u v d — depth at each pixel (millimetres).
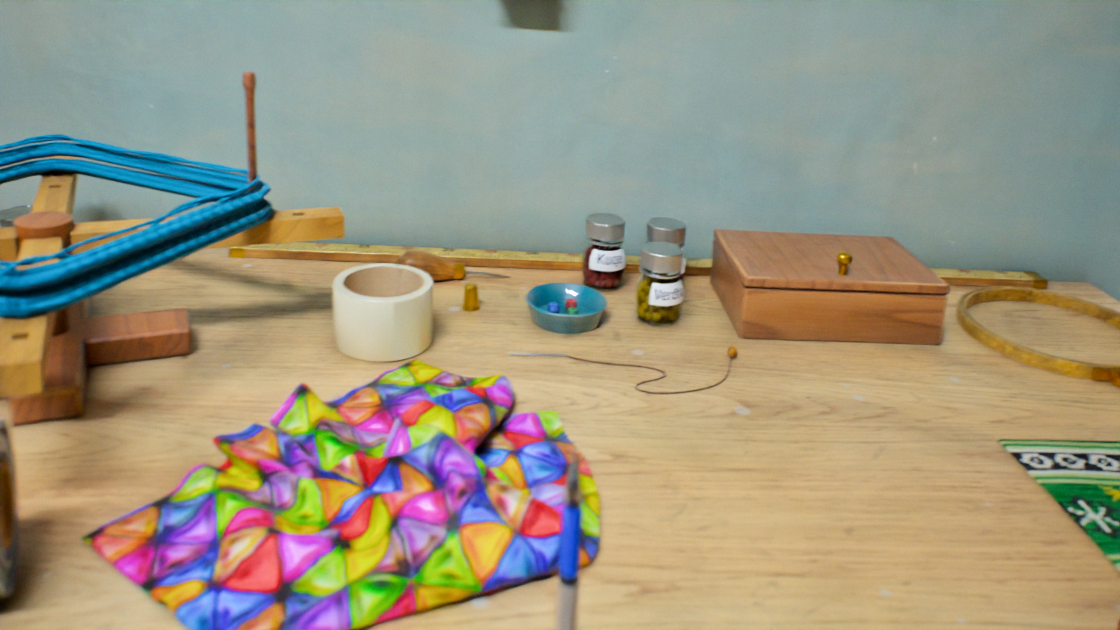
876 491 722
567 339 935
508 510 619
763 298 957
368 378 830
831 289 962
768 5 1089
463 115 1090
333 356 865
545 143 1107
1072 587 631
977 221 1178
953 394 885
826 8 1096
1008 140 1156
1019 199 1176
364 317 849
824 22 1100
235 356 851
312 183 1093
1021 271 1201
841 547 654
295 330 909
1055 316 1090
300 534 590
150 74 1047
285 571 571
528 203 1122
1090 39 1134
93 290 671
